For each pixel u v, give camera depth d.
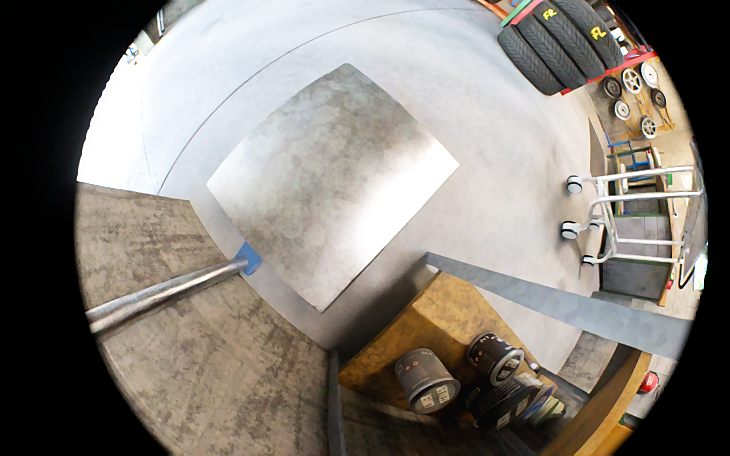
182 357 0.092
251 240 0.338
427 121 0.519
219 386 0.114
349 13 0.439
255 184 0.338
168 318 0.110
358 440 0.193
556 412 0.370
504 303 0.605
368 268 0.482
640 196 0.220
